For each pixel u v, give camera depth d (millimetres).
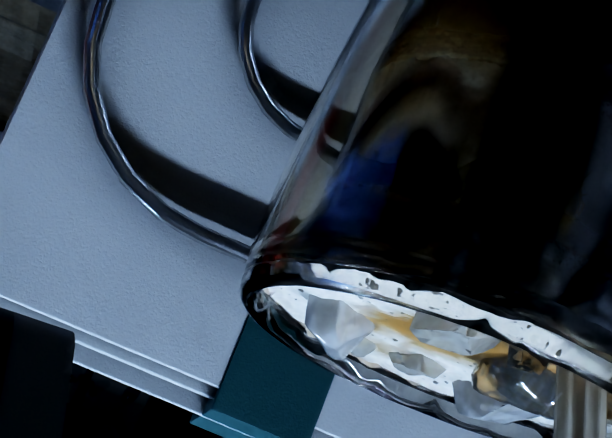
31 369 123
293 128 401
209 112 405
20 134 394
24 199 391
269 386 394
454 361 305
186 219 391
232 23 411
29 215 390
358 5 420
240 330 395
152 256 395
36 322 127
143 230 396
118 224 395
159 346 390
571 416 268
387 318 296
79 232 392
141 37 406
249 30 404
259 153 406
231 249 391
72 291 389
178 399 403
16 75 3861
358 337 298
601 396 270
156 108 403
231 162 404
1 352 123
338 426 396
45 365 124
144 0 408
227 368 392
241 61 403
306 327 319
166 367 392
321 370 397
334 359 303
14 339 124
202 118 405
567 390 271
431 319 274
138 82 403
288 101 410
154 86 404
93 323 388
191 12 410
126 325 390
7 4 3423
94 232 393
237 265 399
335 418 396
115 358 391
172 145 401
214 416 398
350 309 295
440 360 308
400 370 320
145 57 405
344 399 397
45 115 396
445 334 272
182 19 409
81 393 4231
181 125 403
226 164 403
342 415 396
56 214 392
